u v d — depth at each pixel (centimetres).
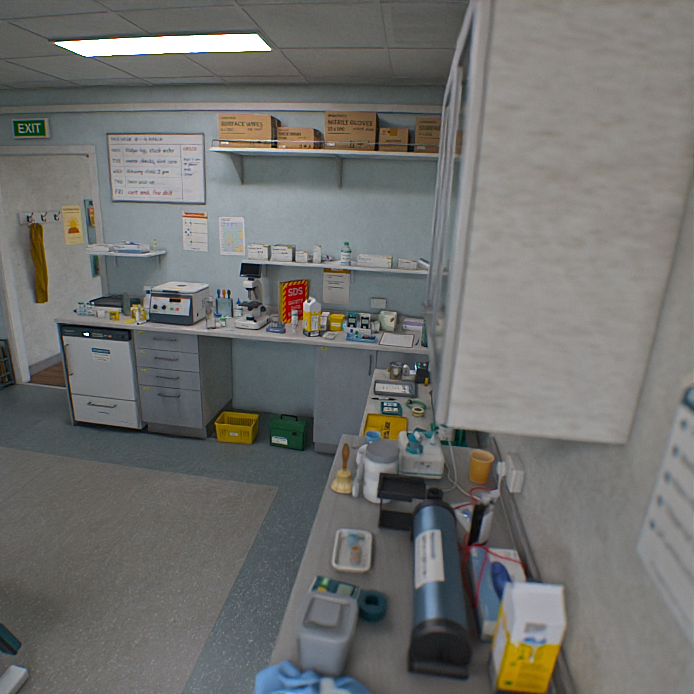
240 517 272.2
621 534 73.9
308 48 245.5
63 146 362.9
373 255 334.0
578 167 64.3
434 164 328.1
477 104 64.1
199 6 193.3
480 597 103.7
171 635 194.7
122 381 346.1
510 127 64.2
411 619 105.0
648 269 66.9
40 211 454.7
